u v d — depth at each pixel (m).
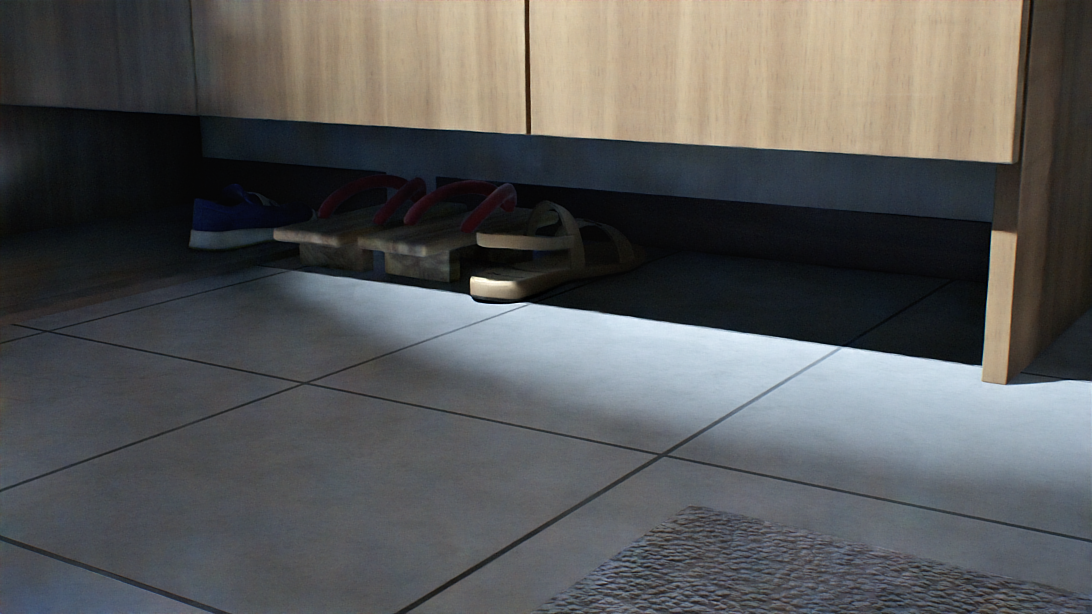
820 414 0.906
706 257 1.437
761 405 0.927
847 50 0.960
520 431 0.878
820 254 1.385
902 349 1.065
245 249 1.510
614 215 1.513
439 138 1.633
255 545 0.702
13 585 0.657
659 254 1.456
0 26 1.485
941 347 1.070
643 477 0.793
